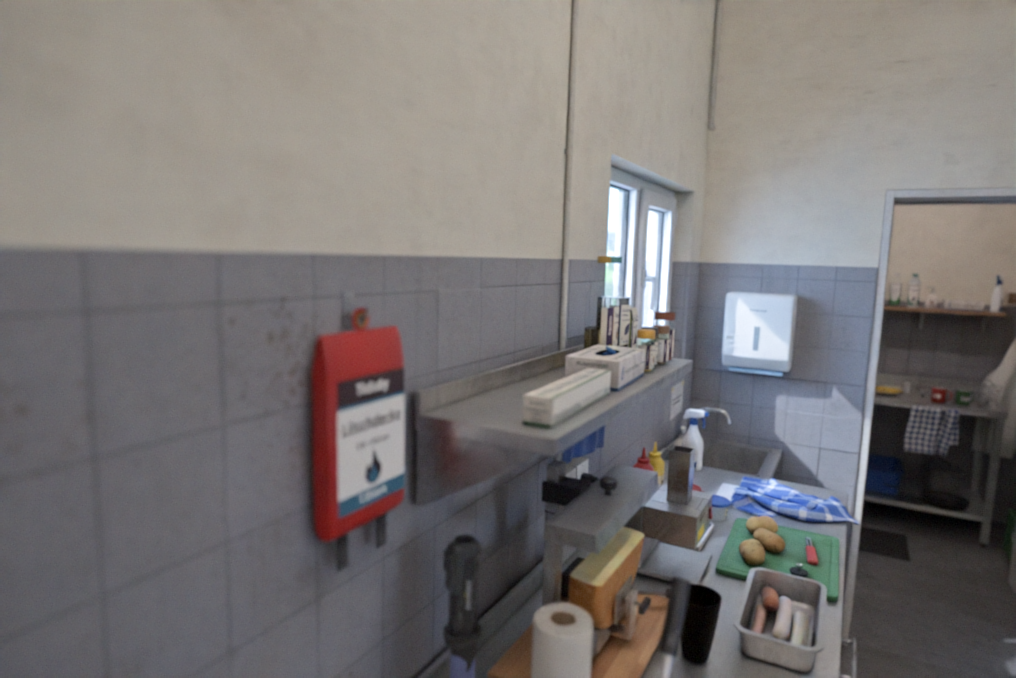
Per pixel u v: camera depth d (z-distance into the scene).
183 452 0.742
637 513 1.670
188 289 0.730
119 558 0.686
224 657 0.819
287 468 0.884
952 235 4.375
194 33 0.709
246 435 0.819
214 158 0.744
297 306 0.875
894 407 4.644
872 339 2.747
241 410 0.808
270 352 0.841
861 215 2.720
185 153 0.712
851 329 2.774
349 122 0.931
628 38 1.929
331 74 0.892
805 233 2.831
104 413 0.659
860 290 2.743
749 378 2.999
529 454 1.015
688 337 2.988
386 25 0.983
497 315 1.368
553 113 1.522
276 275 0.839
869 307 2.733
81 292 0.629
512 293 1.419
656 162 2.294
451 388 1.184
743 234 2.956
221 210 0.758
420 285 1.117
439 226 1.152
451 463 1.091
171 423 0.726
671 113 2.409
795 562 1.765
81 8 0.607
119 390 0.671
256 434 0.832
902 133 2.621
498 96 1.293
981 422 4.353
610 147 1.875
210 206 0.745
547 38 1.460
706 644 1.313
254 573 0.850
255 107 0.788
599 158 1.806
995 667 2.794
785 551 1.830
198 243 0.736
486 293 1.319
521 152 1.399
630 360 1.416
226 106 0.752
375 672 1.100
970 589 3.468
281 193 0.834
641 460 2.138
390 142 1.015
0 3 0.551
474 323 1.288
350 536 1.013
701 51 2.731
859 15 2.652
